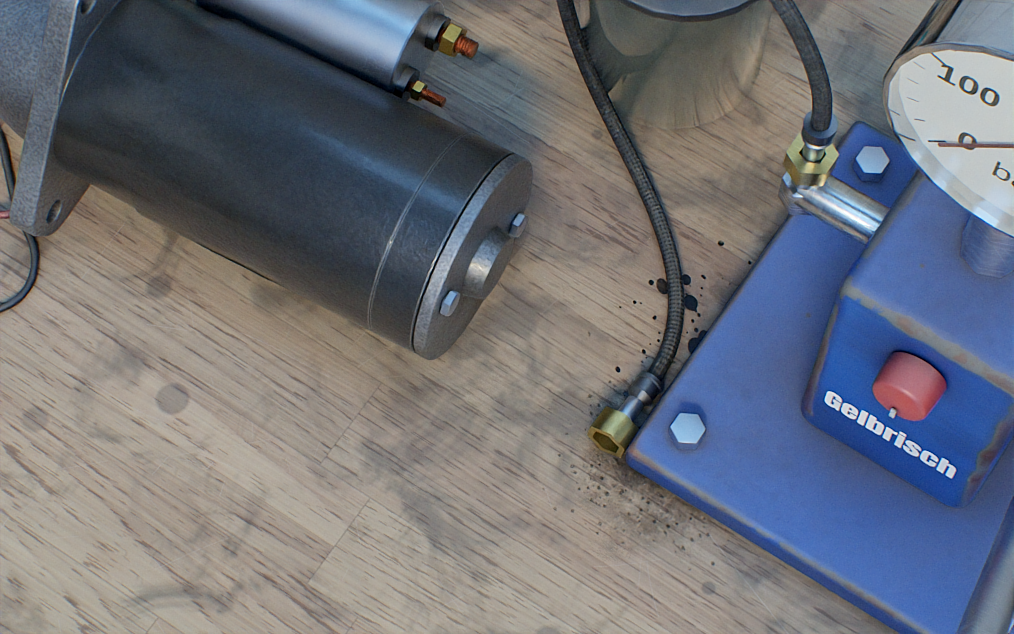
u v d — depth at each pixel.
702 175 1.018
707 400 0.955
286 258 0.932
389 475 0.960
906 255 0.836
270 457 0.964
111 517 0.953
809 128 0.835
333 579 0.942
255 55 0.941
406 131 0.927
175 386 0.977
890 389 0.833
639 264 1.000
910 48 0.730
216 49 0.939
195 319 0.989
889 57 1.042
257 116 0.925
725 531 0.950
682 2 0.931
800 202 0.876
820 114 0.826
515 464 0.962
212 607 0.937
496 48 1.044
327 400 0.974
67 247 1.004
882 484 0.940
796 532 0.931
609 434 0.947
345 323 0.989
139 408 0.973
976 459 0.878
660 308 0.991
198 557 0.946
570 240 1.005
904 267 0.834
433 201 0.909
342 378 0.978
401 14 0.953
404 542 0.948
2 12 0.959
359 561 0.945
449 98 1.034
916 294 0.829
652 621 0.935
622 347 0.984
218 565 0.944
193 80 0.931
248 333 0.987
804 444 0.947
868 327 0.841
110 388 0.976
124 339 0.986
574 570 0.943
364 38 0.953
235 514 0.953
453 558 0.946
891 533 0.931
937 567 0.925
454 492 0.957
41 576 0.942
